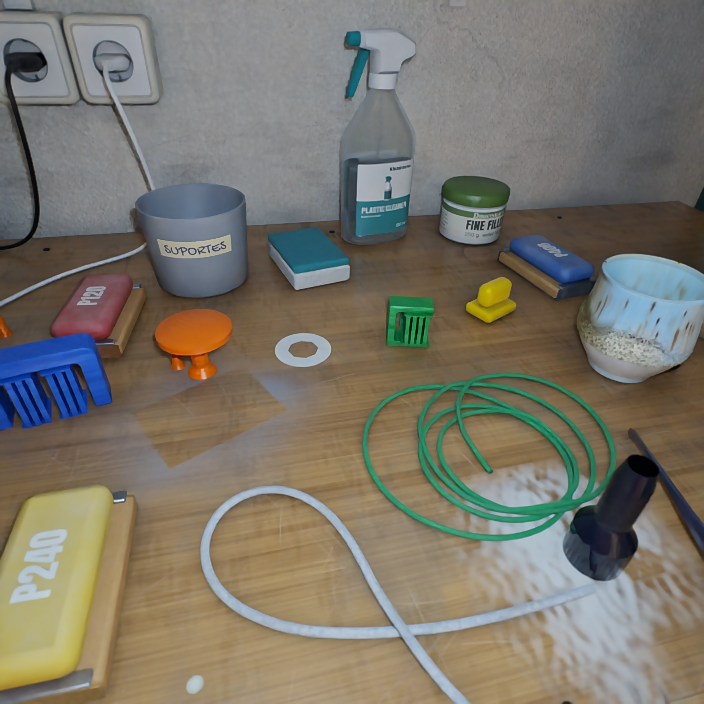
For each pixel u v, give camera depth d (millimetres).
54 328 412
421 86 655
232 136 636
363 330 480
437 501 320
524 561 288
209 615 257
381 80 542
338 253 553
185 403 387
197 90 597
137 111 595
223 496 317
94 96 539
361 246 639
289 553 287
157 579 271
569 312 521
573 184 799
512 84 682
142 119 601
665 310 364
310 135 658
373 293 540
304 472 335
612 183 816
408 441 362
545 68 680
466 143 716
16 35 492
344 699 228
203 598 264
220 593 261
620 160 794
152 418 372
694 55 720
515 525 307
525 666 242
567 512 316
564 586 276
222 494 318
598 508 269
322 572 278
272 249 583
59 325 412
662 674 242
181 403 387
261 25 574
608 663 245
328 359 440
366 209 611
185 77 586
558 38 661
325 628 249
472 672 239
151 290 528
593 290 414
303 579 274
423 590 272
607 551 265
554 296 539
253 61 593
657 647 252
